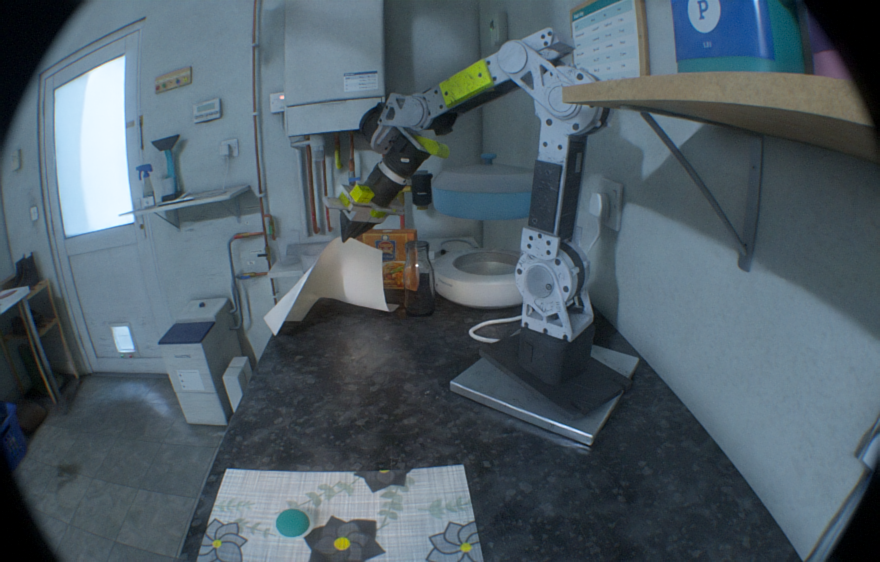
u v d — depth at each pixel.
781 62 0.174
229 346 1.968
